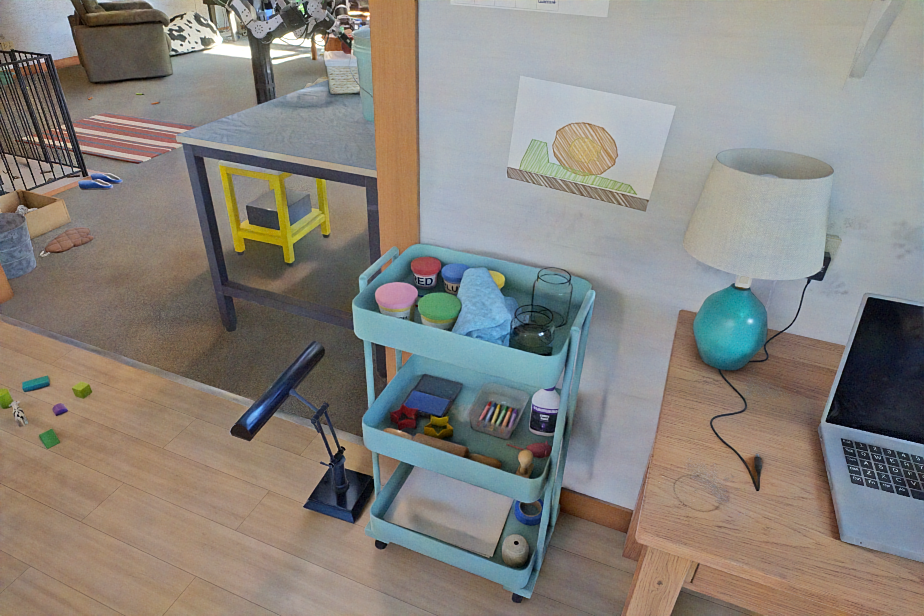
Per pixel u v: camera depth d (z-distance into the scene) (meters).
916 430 0.913
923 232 1.031
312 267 2.863
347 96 2.458
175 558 1.556
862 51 0.910
